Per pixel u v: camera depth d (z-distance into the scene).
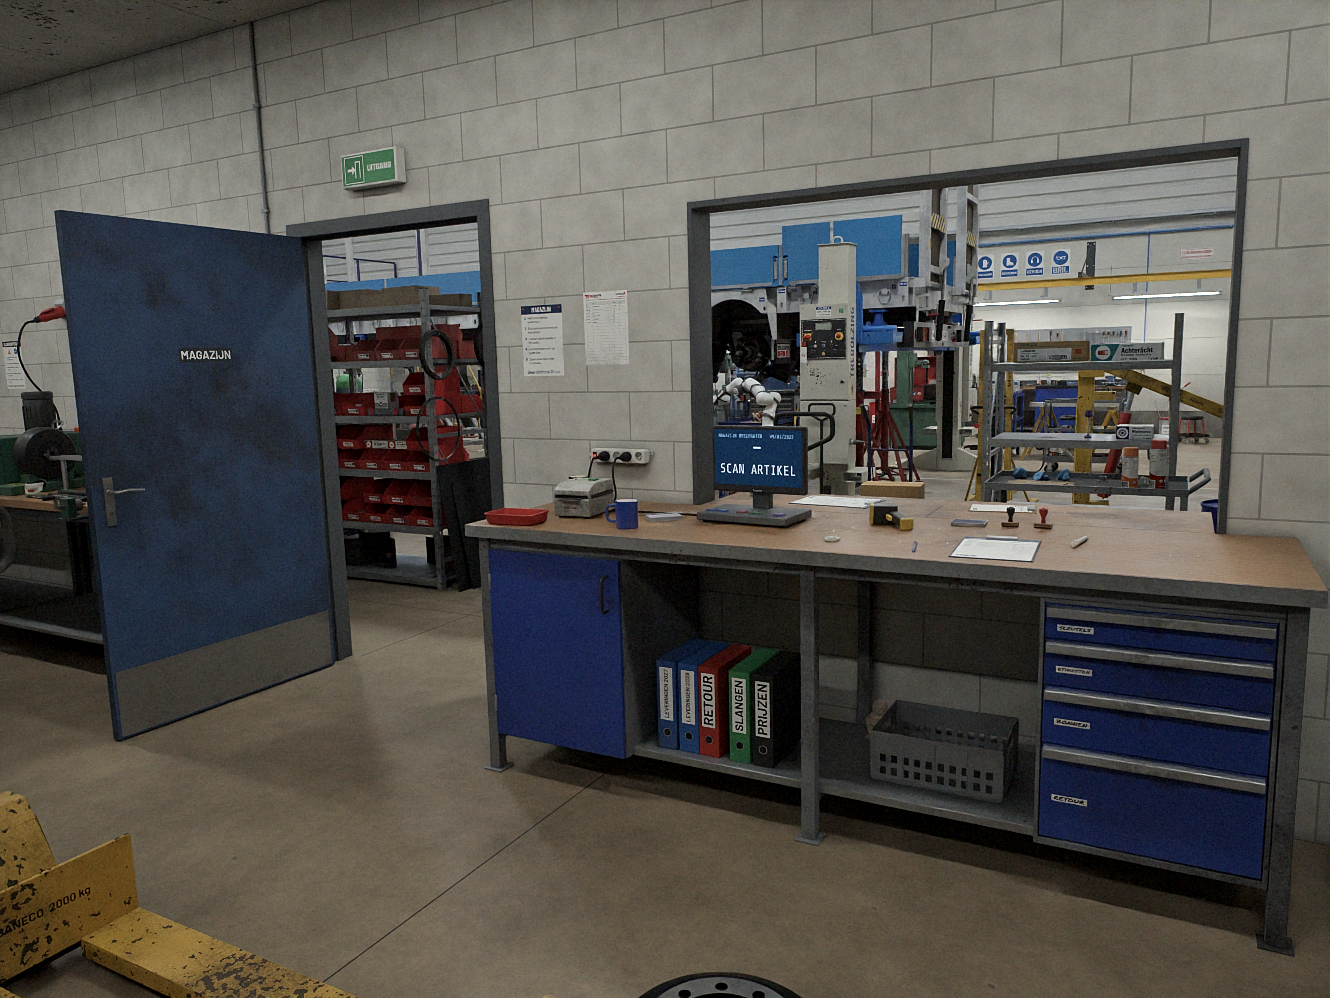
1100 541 2.856
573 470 4.051
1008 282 15.267
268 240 4.456
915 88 3.175
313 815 3.273
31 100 5.523
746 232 19.076
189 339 4.141
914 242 17.534
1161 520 3.173
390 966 2.438
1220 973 2.326
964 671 3.365
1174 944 2.443
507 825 3.166
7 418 6.107
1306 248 2.725
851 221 9.191
